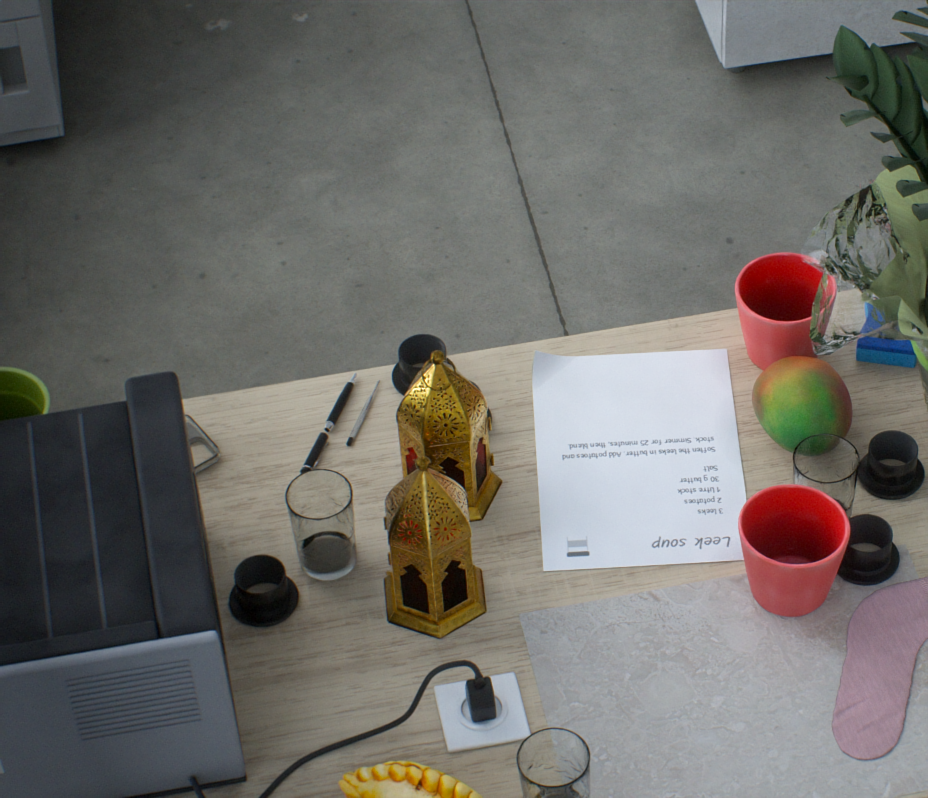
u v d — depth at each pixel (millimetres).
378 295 4243
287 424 2750
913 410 2783
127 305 4216
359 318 4205
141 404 2458
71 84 4603
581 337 2849
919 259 2698
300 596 2589
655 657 2546
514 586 2605
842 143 4526
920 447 2747
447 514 2475
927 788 2444
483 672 2529
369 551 2632
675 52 4690
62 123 4457
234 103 4572
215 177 4435
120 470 2443
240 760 2399
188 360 4132
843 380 2812
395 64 4653
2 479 2432
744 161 4488
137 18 4737
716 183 4447
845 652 2555
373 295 4243
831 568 2530
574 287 4265
